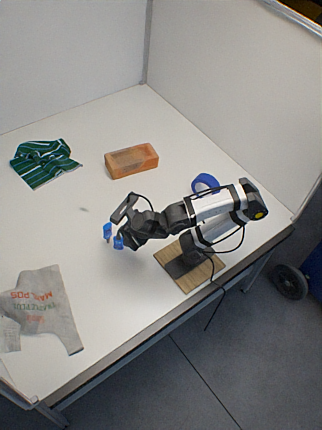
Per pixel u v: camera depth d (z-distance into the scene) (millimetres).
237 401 1774
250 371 1869
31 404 1006
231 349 1928
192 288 1291
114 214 1118
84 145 1663
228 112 1596
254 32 1287
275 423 1730
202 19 1452
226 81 1516
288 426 1728
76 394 1505
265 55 1298
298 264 2293
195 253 1244
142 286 1289
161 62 1803
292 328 2035
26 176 1517
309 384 1859
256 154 1580
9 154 1581
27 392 1042
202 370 1847
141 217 1071
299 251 2353
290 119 1347
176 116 1859
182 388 1784
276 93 1341
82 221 1419
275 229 1505
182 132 1791
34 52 1470
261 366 1891
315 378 1881
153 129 1780
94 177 1557
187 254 1237
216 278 1345
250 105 1474
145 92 1950
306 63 1183
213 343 1937
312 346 1984
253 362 1899
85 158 1616
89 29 1557
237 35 1353
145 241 1217
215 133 1734
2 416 1612
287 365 1908
